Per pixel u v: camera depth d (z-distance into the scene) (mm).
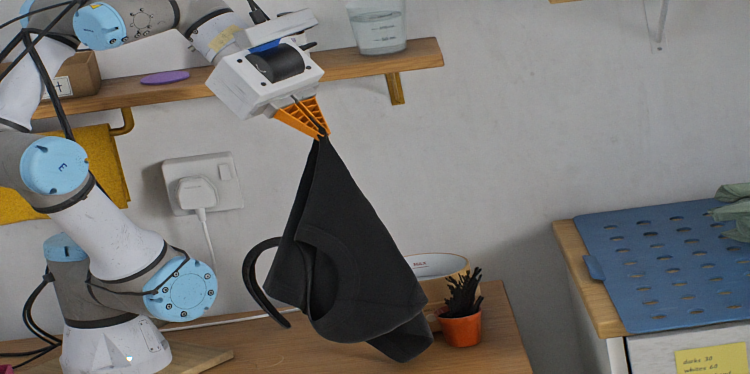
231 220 2594
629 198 2600
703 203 2556
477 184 2586
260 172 2571
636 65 2532
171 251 2259
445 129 2557
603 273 2337
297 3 2488
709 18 2511
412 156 2569
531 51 2521
